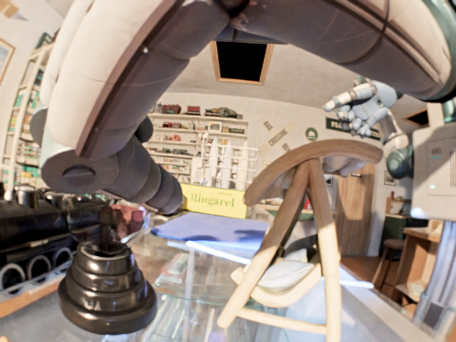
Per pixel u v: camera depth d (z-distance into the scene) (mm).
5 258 89
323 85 2525
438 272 321
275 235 136
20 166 1327
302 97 3063
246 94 3335
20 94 1096
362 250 3245
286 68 2332
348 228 3300
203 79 2964
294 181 134
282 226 135
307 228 3264
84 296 113
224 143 3188
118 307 122
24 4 737
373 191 3280
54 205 168
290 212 134
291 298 139
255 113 3428
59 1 1045
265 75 2590
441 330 202
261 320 134
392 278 1962
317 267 133
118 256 153
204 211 867
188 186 897
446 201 268
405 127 2936
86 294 113
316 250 199
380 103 292
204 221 658
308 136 3334
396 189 3138
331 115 3324
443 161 285
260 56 2174
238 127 3437
